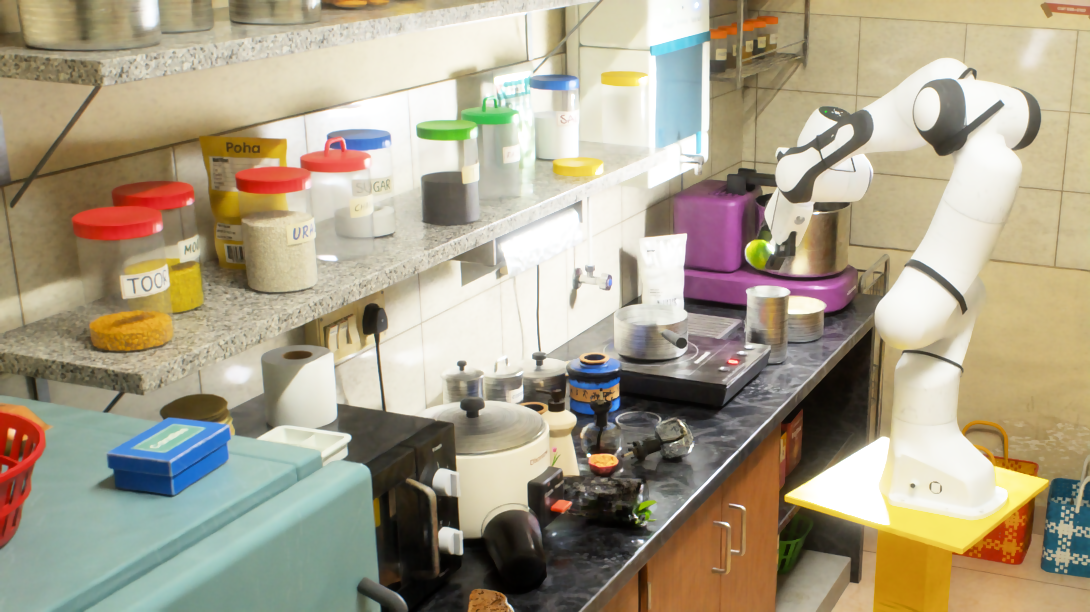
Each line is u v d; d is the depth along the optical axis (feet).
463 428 7.594
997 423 14.066
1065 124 12.909
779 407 9.716
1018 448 14.074
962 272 7.570
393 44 8.283
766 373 10.356
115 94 6.340
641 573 8.026
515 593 7.168
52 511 4.478
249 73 7.151
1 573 4.090
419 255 7.209
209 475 4.766
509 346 10.046
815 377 10.409
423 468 6.823
